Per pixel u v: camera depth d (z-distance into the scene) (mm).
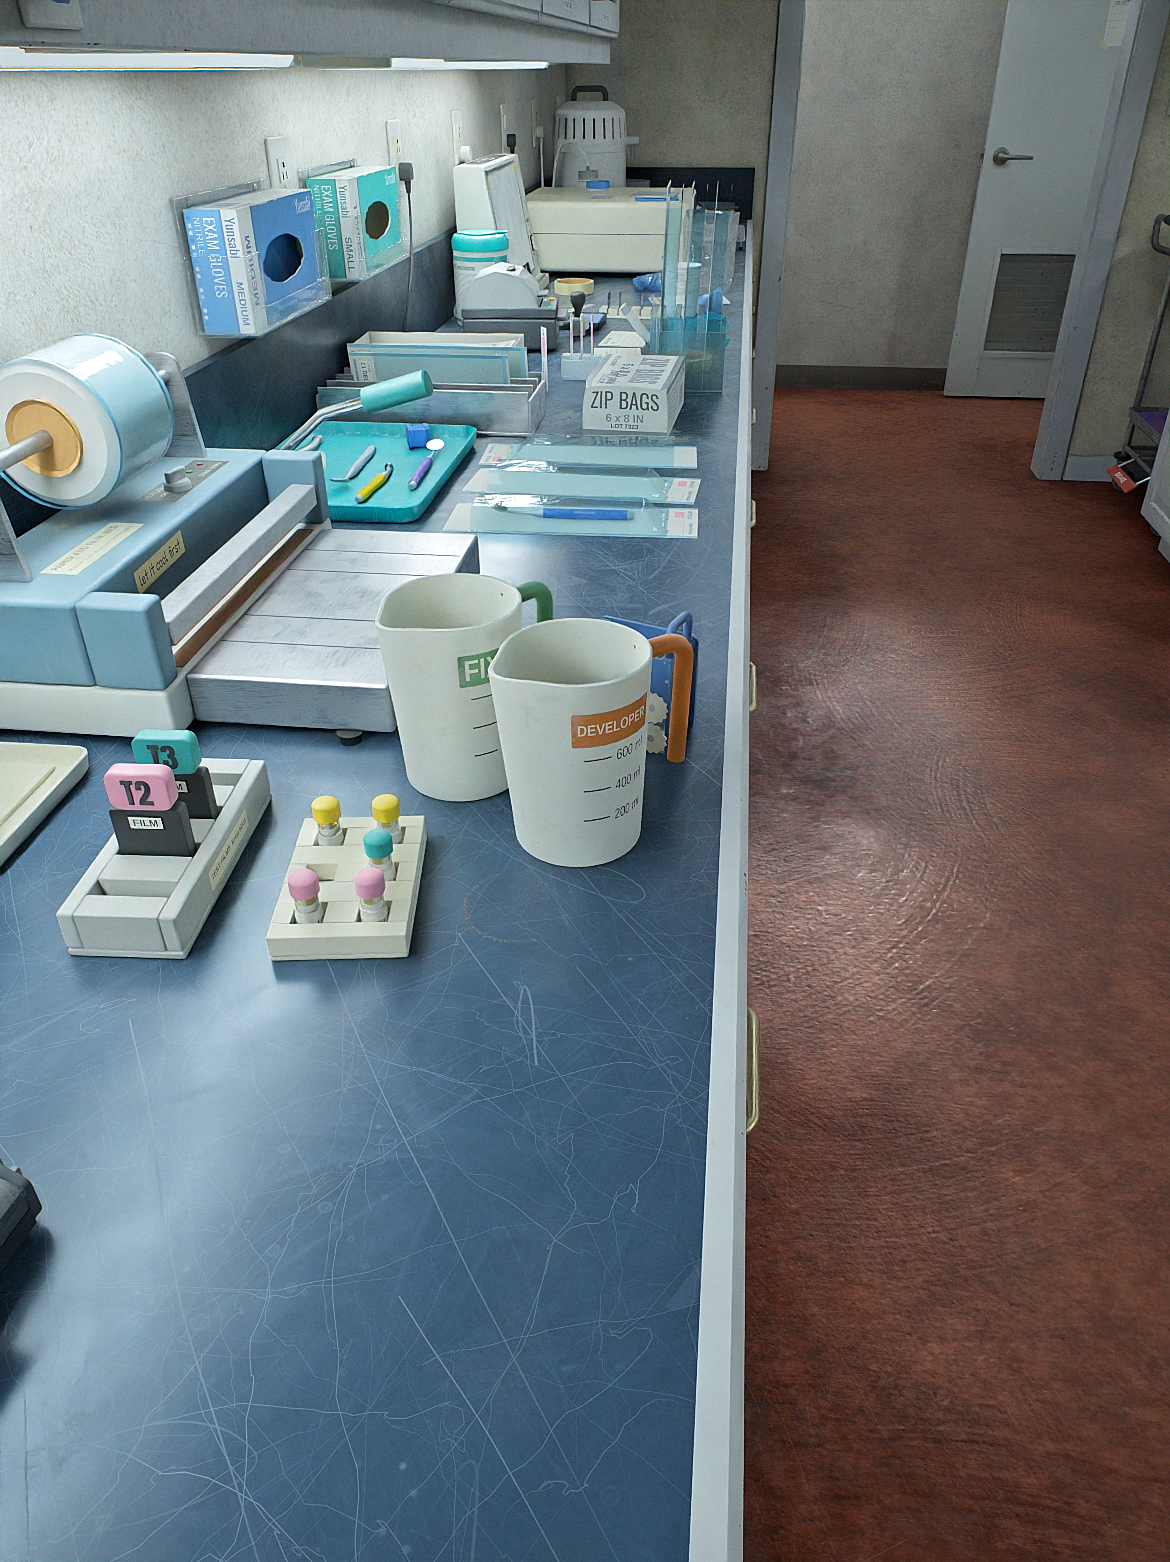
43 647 796
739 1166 516
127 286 1097
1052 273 4775
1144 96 3411
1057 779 2363
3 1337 446
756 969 1870
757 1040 721
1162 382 3862
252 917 667
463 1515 391
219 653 859
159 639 790
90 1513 392
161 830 659
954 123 4626
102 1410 422
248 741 843
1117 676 2760
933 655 2864
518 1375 432
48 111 957
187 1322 451
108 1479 401
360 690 817
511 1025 591
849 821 2236
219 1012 600
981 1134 1578
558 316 1981
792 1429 1238
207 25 635
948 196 4773
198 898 651
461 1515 391
